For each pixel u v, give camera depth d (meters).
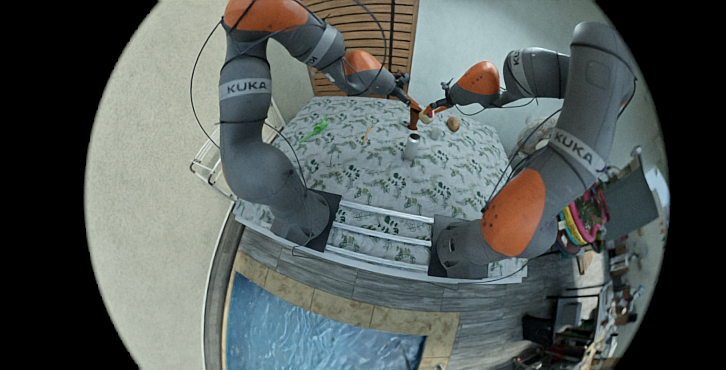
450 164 0.827
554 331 0.544
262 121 0.282
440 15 0.519
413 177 0.780
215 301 0.852
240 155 0.250
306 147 0.888
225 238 1.156
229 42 0.116
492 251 0.354
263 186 0.277
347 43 0.873
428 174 0.790
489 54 0.653
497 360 0.719
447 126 1.001
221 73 0.139
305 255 1.379
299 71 1.121
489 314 1.041
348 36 0.811
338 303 1.178
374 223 0.668
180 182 0.570
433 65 0.927
